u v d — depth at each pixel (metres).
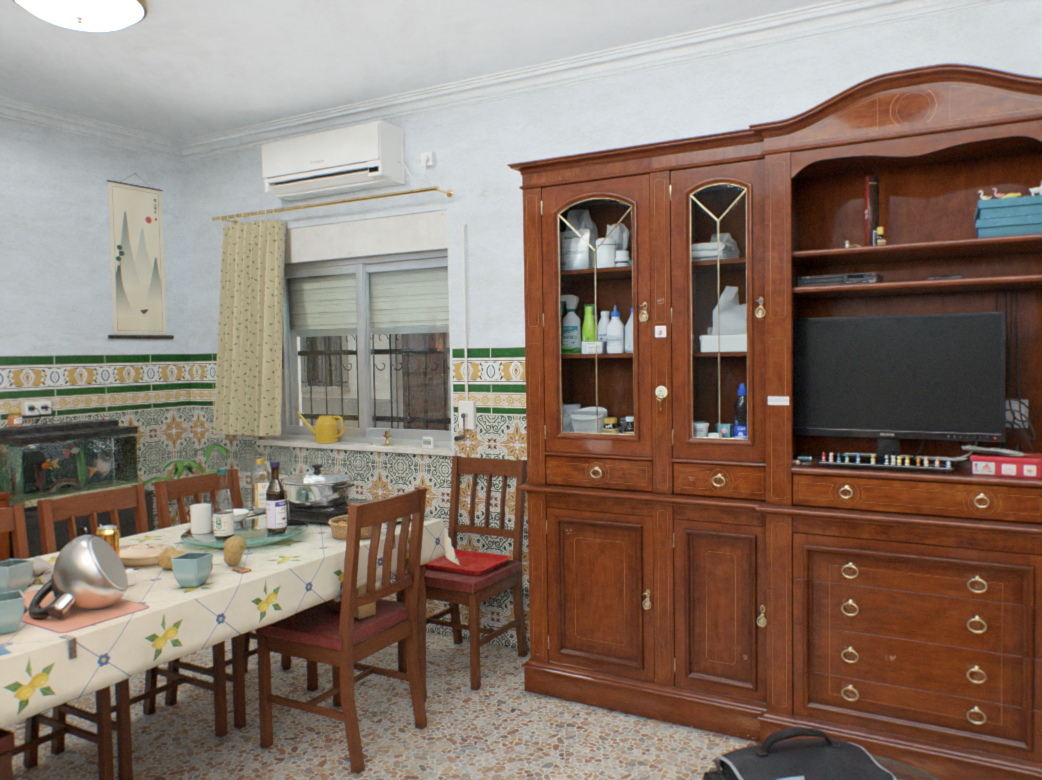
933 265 2.998
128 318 4.684
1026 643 2.526
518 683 3.551
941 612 2.646
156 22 3.134
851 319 2.876
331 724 3.187
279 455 4.694
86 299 4.471
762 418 2.940
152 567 2.680
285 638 2.924
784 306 2.837
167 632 2.245
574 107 3.693
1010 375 2.854
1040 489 2.492
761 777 1.590
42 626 2.098
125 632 2.137
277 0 2.958
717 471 3.030
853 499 2.758
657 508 3.148
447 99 4.001
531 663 3.447
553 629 3.403
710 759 2.867
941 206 2.977
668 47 3.393
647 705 3.185
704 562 3.076
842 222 3.145
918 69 2.562
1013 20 2.853
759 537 2.964
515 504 3.829
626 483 3.211
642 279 3.141
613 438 3.220
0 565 2.419
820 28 3.153
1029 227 2.525
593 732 3.084
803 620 2.846
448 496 4.122
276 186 4.372
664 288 3.095
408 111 4.137
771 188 2.840
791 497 2.855
